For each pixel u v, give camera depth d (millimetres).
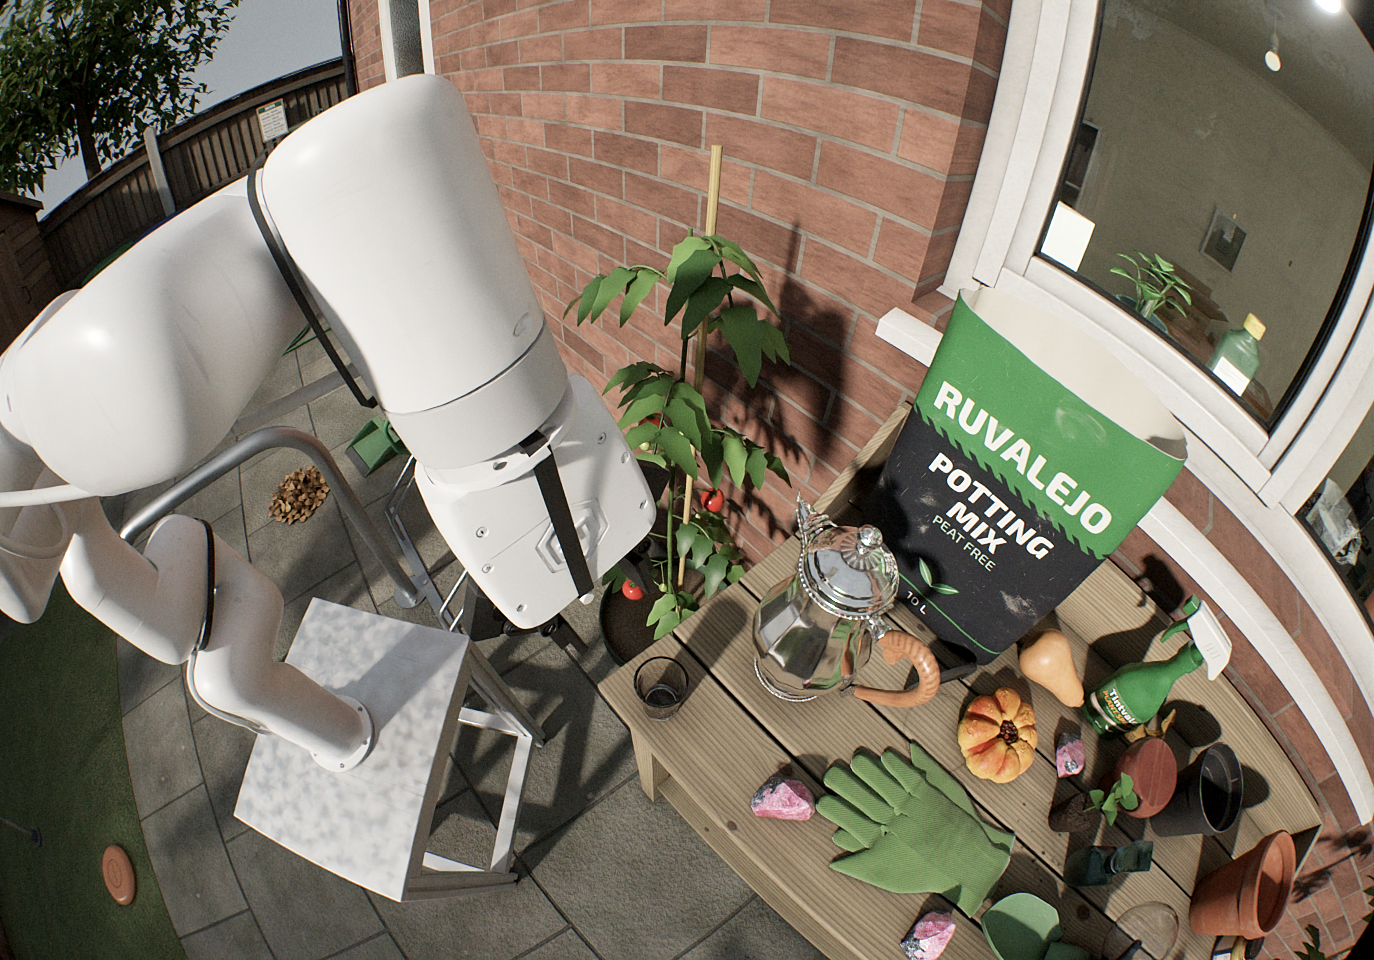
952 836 376
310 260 116
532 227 1299
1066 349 372
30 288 1159
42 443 74
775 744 465
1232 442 350
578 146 952
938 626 529
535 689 1317
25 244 998
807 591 369
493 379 164
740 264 475
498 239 146
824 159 572
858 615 351
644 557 324
